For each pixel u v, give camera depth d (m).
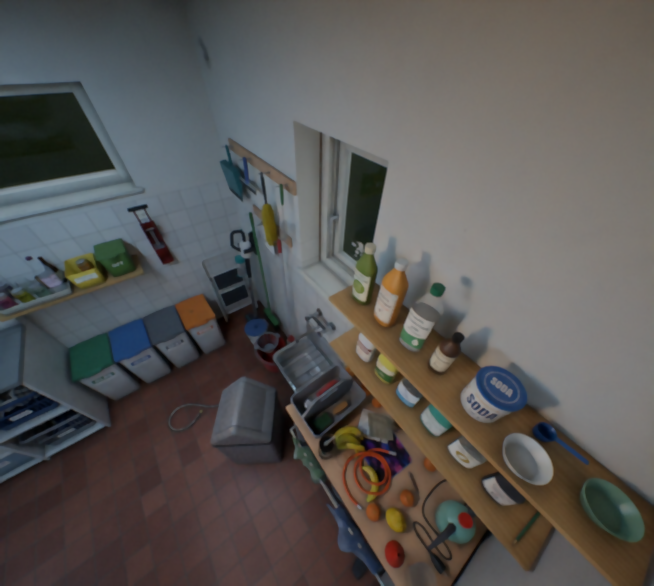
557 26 0.403
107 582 1.565
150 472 1.952
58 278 1.649
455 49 0.520
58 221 1.632
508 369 0.741
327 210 1.406
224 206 2.223
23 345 1.664
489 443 0.663
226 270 2.592
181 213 2.046
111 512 1.787
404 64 0.612
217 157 1.958
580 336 0.560
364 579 1.609
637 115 0.379
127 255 1.798
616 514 0.569
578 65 0.403
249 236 2.242
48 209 1.550
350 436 1.277
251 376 2.510
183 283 2.435
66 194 1.664
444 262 0.761
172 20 1.413
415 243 0.818
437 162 0.649
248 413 1.512
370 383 1.130
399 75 0.633
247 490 1.896
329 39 0.751
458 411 0.716
